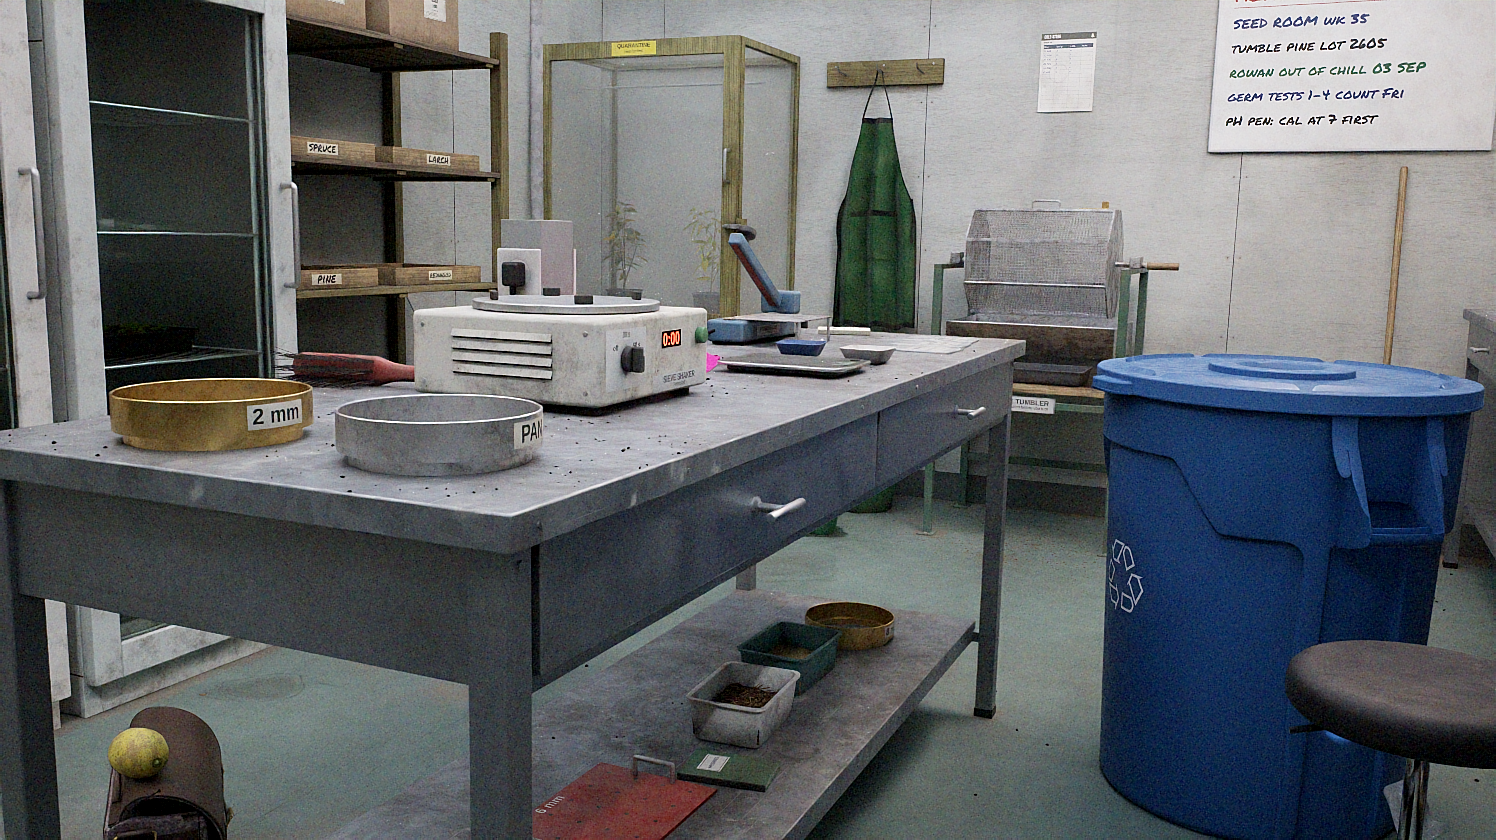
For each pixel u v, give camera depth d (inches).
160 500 45.16
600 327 58.13
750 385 72.89
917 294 204.29
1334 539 84.56
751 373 79.12
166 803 75.84
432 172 152.02
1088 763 104.01
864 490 73.40
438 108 182.53
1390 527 85.49
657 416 59.94
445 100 183.84
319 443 50.65
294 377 69.76
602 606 45.96
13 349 98.82
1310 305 180.22
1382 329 176.77
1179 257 186.75
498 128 164.04
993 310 186.52
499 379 60.68
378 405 49.91
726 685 91.50
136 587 47.98
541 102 81.61
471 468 45.03
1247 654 87.96
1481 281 170.97
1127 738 96.35
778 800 76.93
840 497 69.55
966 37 195.51
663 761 78.56
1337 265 178.07
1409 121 171.33
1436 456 83.33
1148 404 90.54
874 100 202.98
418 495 41.26
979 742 107.86
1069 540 180.94
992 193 197.05
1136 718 95.13
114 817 71.33
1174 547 90.38
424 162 154.54
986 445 202.83
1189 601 89.93
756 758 81.88
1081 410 171.53
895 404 75.32
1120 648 96.71
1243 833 90.11
